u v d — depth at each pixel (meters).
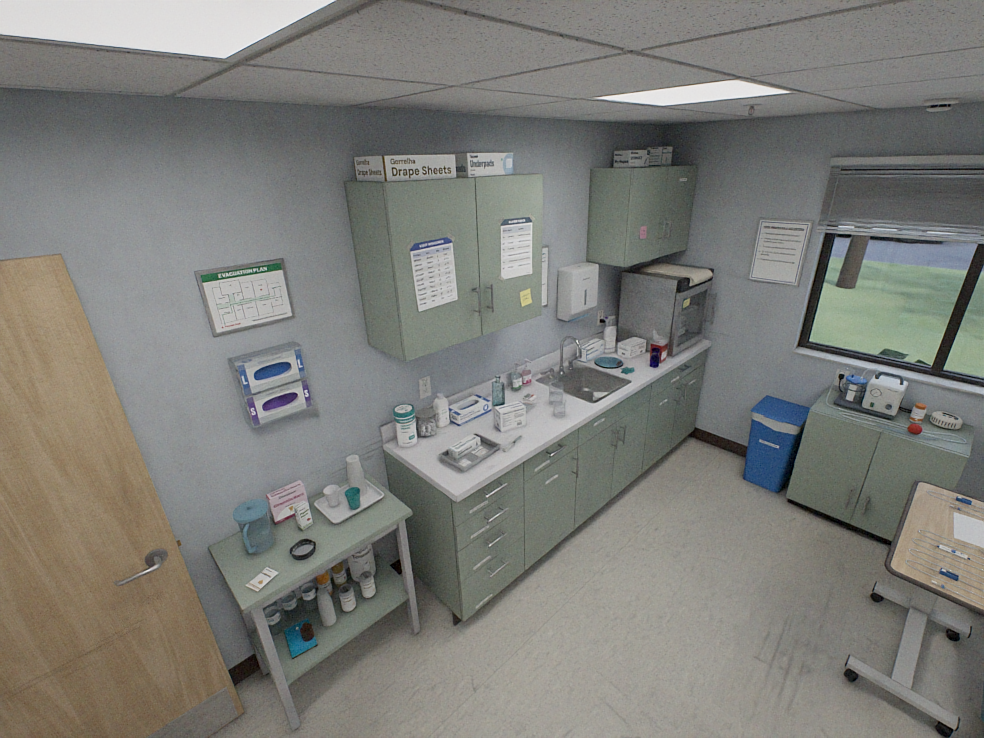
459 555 2.206
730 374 3.675
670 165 3.320
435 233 1.944
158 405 1.696
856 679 2.160
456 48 0.943
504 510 2.292
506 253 2.258
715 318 3.627
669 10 0.732
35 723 1.557
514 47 0.948
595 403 2.771
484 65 1.120
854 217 2.804
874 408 2.839
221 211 1.668
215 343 1.771
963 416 2.751
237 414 1.898
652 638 2.384
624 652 2.320
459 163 2.081
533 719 2.053
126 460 1.519
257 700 2.154
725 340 3.623
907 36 0.939
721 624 2.445
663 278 3.214
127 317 1.564
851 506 2.931
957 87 1.753
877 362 3.054
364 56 0.992
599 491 3.051
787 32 0.883
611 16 0.755
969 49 1.083
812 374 3.259
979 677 2.169
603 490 3.088
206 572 1.987
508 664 2.279
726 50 1.023
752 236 3.268
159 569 1.682
